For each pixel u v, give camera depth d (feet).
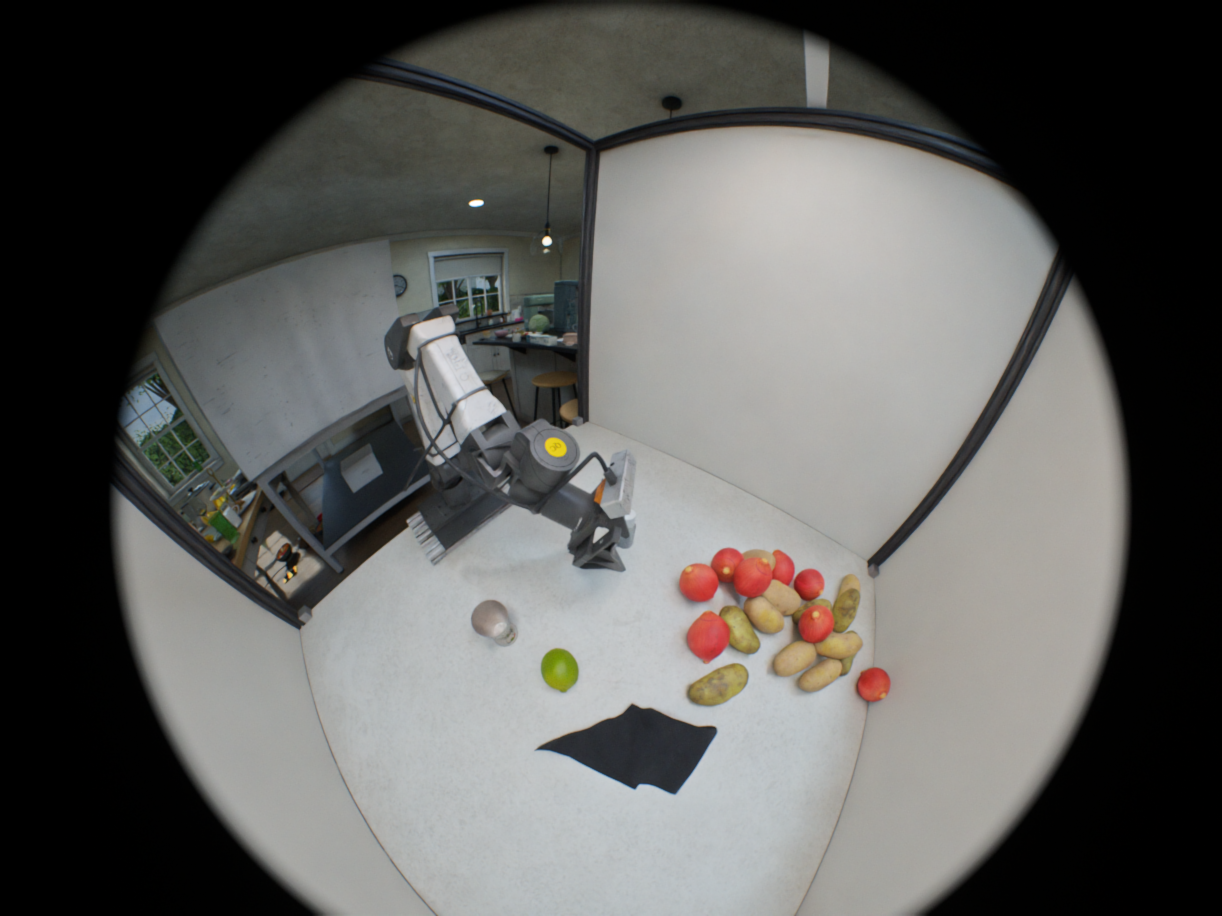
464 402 0.865
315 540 2.700
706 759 0.808
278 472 1.739
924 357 0.708
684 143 0.605
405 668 0.955
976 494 0.595
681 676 1.153
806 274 0.952
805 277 0.970
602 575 1.593
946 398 0.705
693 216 1.062
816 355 1.264
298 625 0.798
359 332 2.097
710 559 1.723
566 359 5.565
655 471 2.397
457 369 0.835
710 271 1.325
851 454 1.452
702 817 0.570
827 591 1.512
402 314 6.511
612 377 2.473
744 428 1.971
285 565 2.912
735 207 0.869
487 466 0.937
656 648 1.271
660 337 1.924
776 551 1.544
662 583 1.575
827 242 0.712
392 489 4.296
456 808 0.485
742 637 1.180
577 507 1.065
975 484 0.612
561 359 5.654
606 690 1.089
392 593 1.270
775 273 1.076
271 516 3.798
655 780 0.734
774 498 2.130
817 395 1.423
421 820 0.369
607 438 2.773
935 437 0.878
